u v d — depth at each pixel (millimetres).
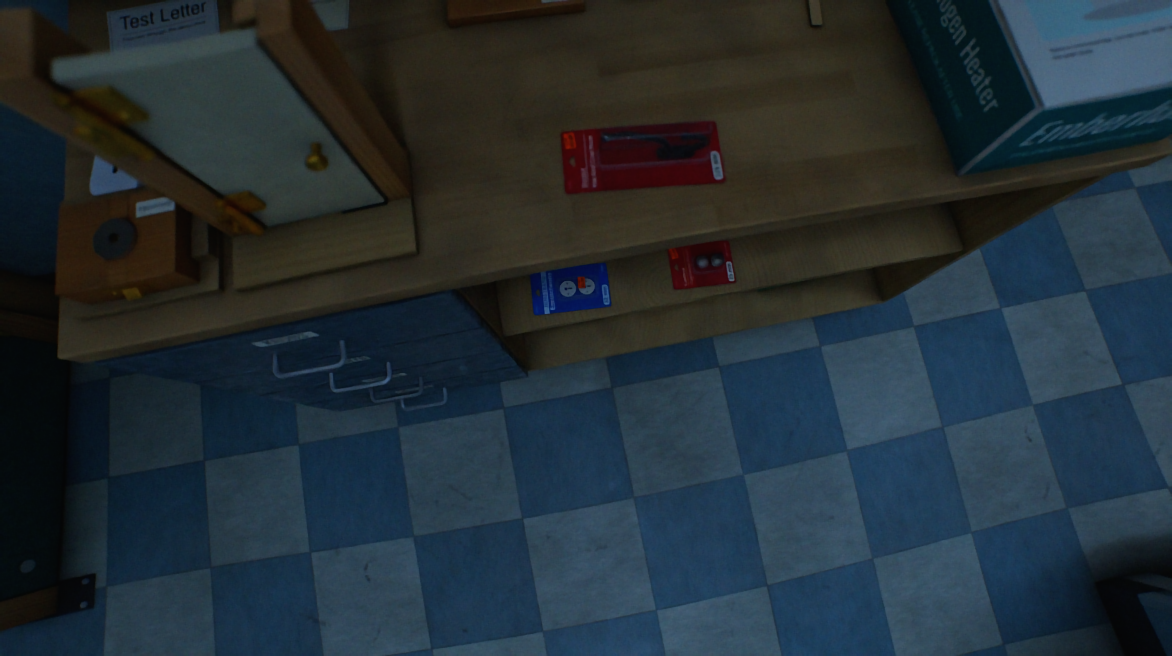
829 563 1421
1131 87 539
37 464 1413
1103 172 714
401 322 772
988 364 1535
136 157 481
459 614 1400
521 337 1391
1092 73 543
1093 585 1396
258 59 407
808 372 1536
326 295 656
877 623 1383
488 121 706
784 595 1404
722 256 1096
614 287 1085
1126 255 1607
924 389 1521
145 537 1443
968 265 1603
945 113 681
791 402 1518
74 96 398
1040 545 1421
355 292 657
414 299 702
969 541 1426
